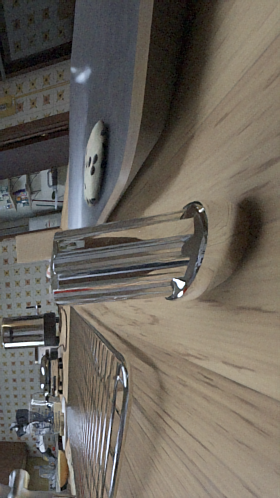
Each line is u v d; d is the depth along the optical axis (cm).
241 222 5.9
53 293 7.8
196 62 8.2
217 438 7.3
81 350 26.2
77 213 37.6
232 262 6.3
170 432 10.2
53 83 226.3
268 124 5.5
